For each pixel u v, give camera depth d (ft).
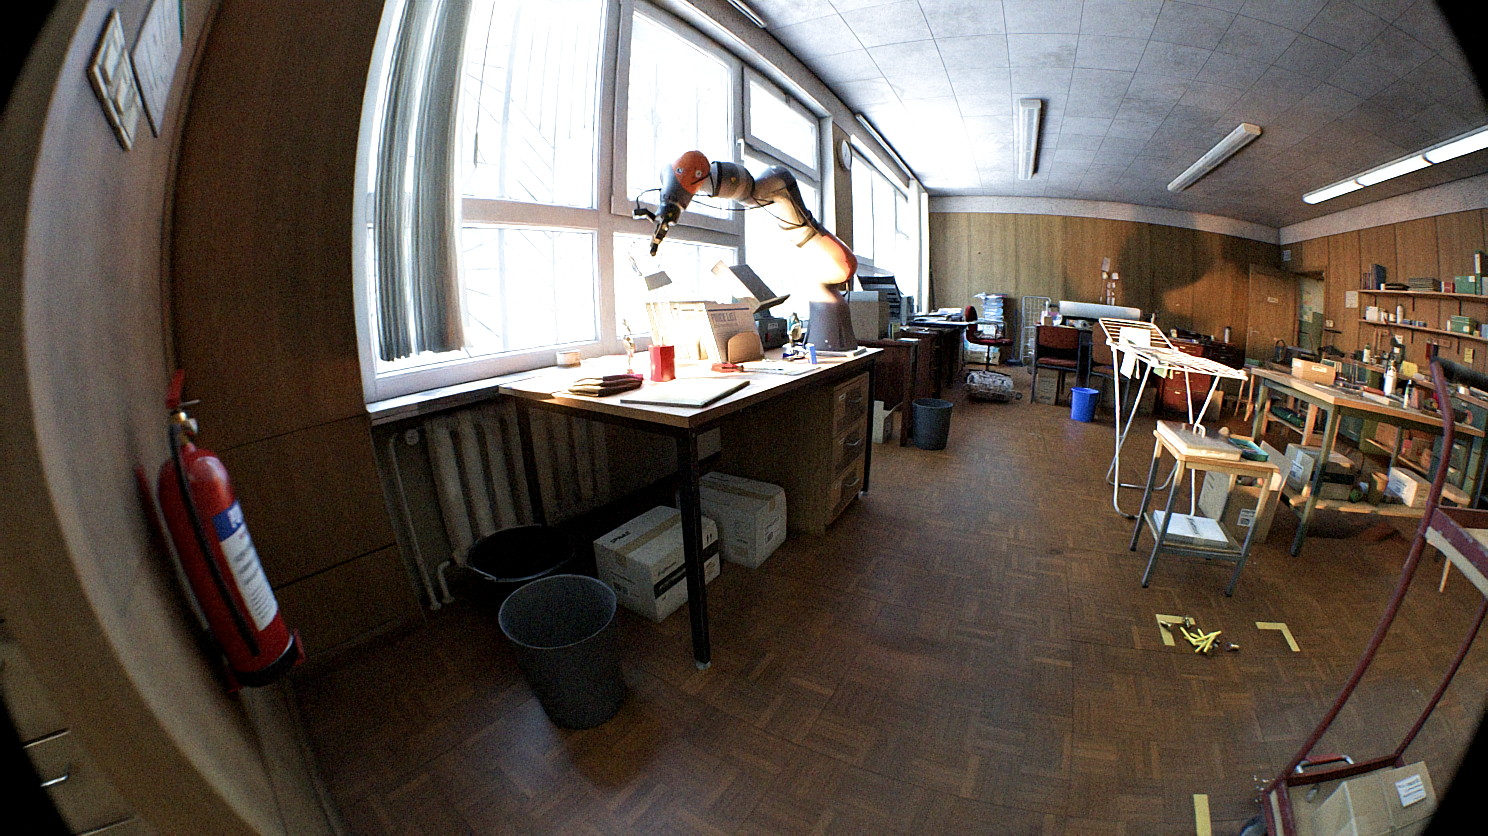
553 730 2.778
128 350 0.779
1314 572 2.676
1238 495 4.084
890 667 3.508
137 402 0.869
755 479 6.324
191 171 1.368
